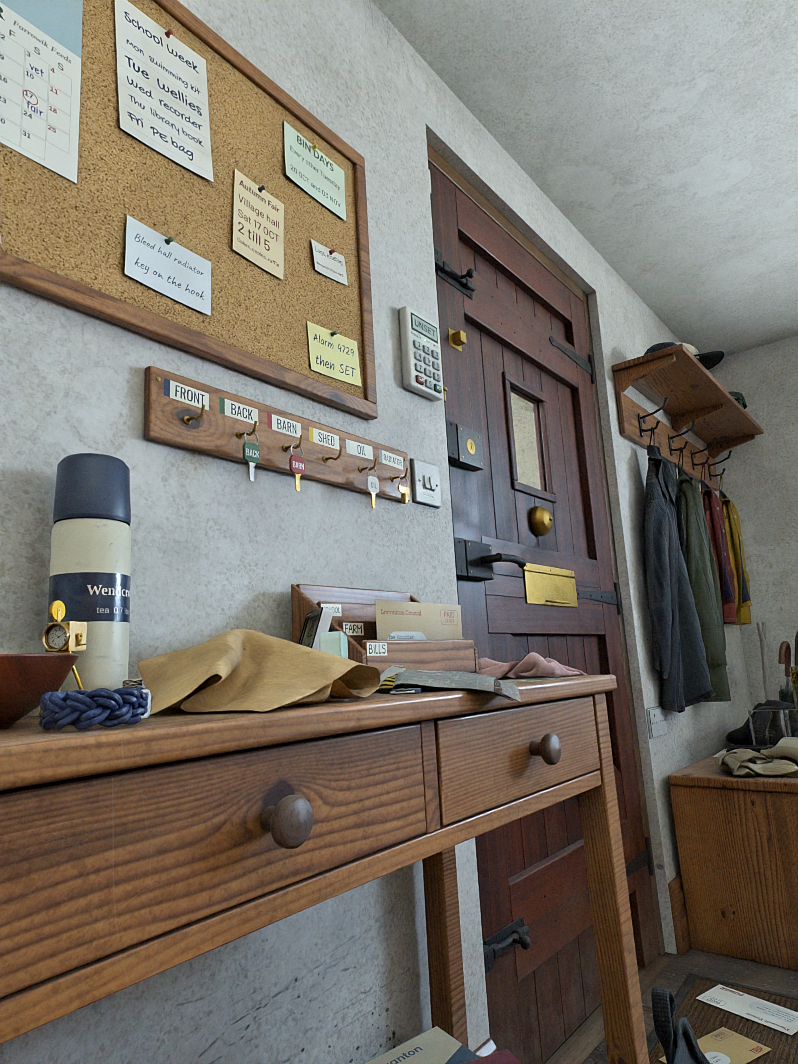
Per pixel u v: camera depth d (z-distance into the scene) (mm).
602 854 981
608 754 1017
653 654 2213
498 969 1375
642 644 2214
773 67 1757
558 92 1782
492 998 1345
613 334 2478
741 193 2217
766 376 3299
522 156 1993
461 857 1288
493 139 1915
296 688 571
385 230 1422
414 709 657
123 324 889
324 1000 987
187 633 902
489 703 763
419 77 1636
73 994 401
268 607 1016
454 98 1764
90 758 411
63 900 402
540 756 862
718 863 2028
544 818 1658
